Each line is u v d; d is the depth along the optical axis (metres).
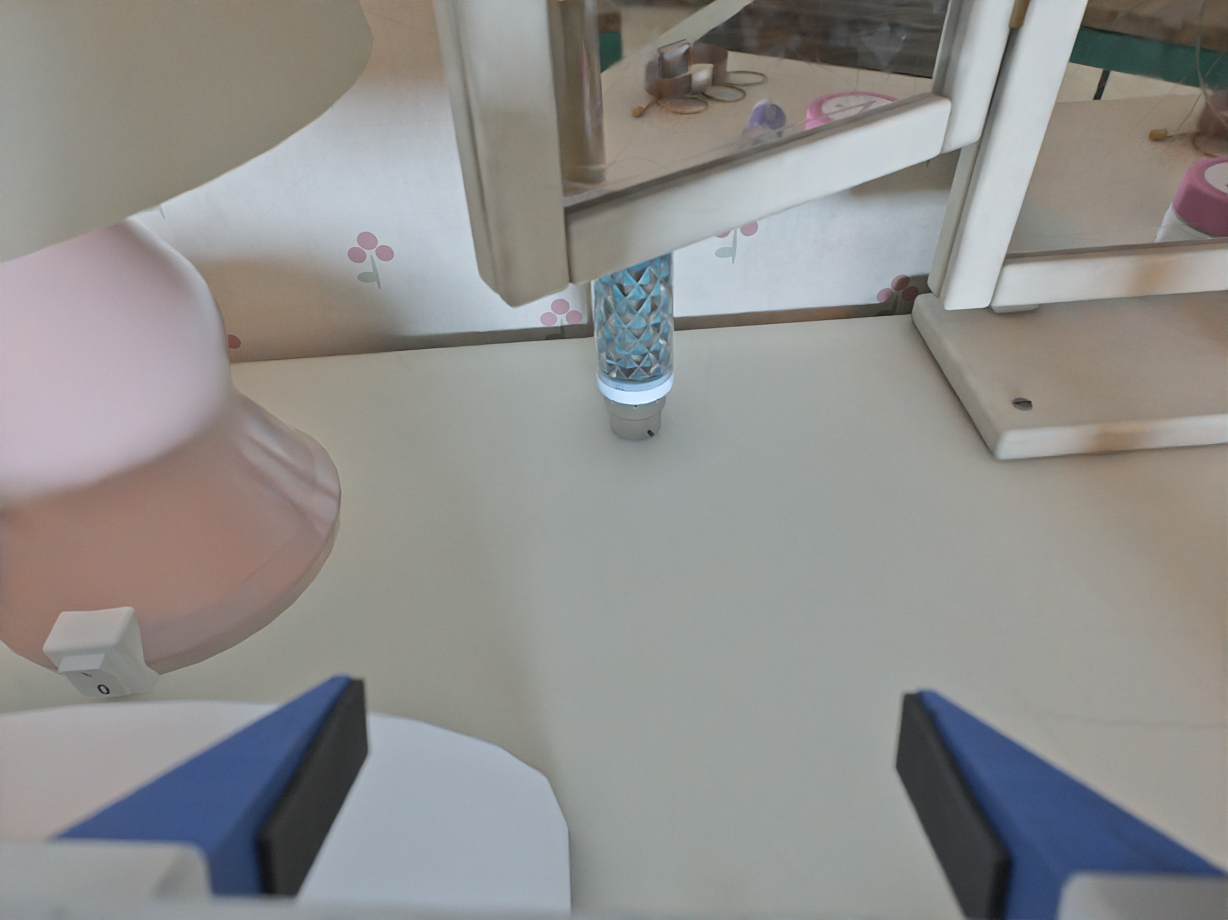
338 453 0.364
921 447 0.352
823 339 0.412
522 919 0.055
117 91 0.147
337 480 0.333
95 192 0.148
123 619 0.266
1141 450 0.346
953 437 0.356
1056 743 0.254
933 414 0.368
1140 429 0.335
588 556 0.316
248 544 0.286
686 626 0.291
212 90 0.161
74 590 0.267
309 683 0.280
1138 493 0.328
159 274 0.248
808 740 0.258
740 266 0.417
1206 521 0.316
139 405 0.241
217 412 0.274
